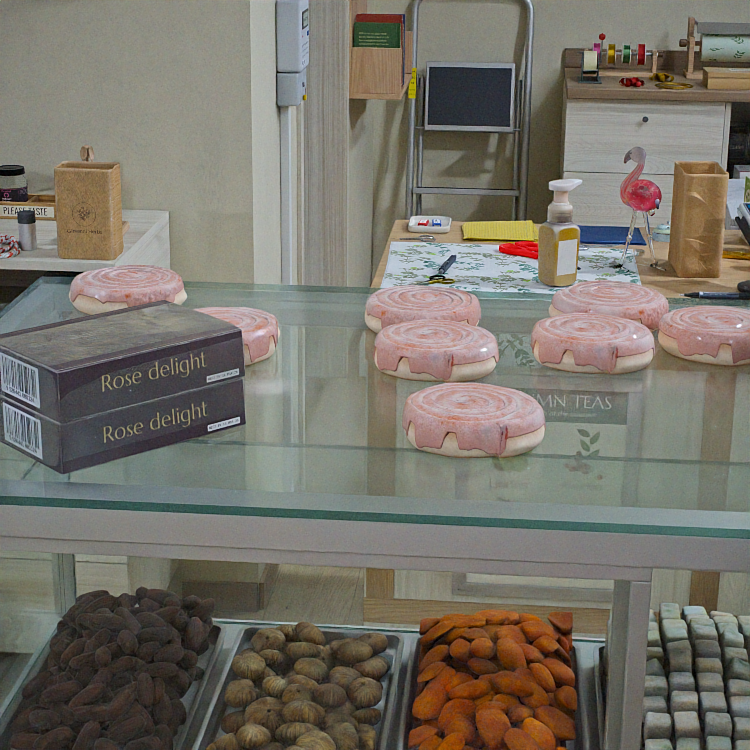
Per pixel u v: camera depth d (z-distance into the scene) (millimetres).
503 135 5984
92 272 1629
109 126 3353
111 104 3338
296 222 4044
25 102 3353
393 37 5051
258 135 3413
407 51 5512
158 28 3280
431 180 6061
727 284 2880
